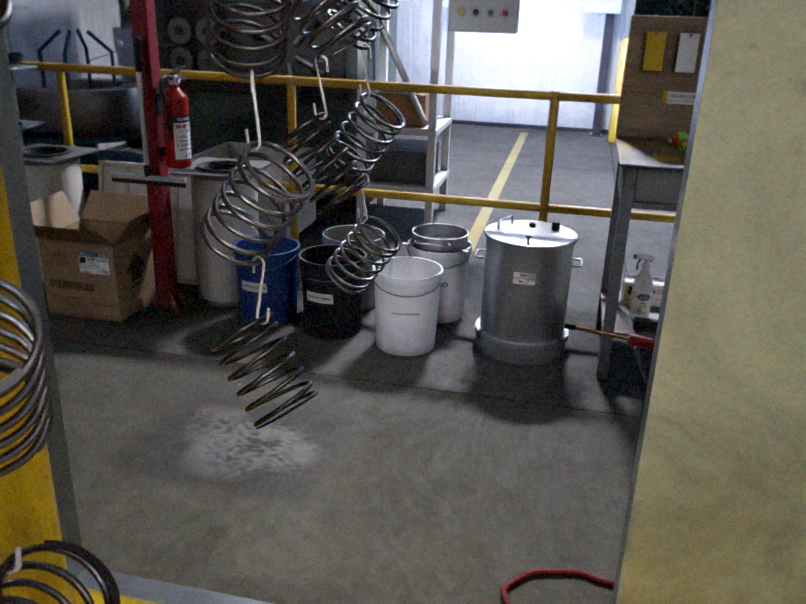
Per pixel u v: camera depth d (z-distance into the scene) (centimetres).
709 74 77.2
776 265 82.3
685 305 86.0
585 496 245.6
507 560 216.8
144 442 266.8
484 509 237.9
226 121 541.3
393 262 346.7
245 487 244.7
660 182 287.4
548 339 330.8
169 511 232.4
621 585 101.1
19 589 127.4
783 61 75.3
